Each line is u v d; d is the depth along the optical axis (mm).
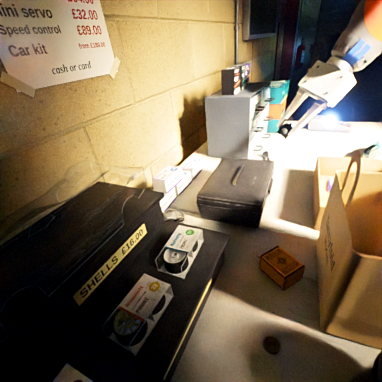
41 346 284
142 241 440
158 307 324
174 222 500
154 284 337
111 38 613
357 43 532
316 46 1864
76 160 584
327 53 1917
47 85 487
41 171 511
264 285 430
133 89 720
